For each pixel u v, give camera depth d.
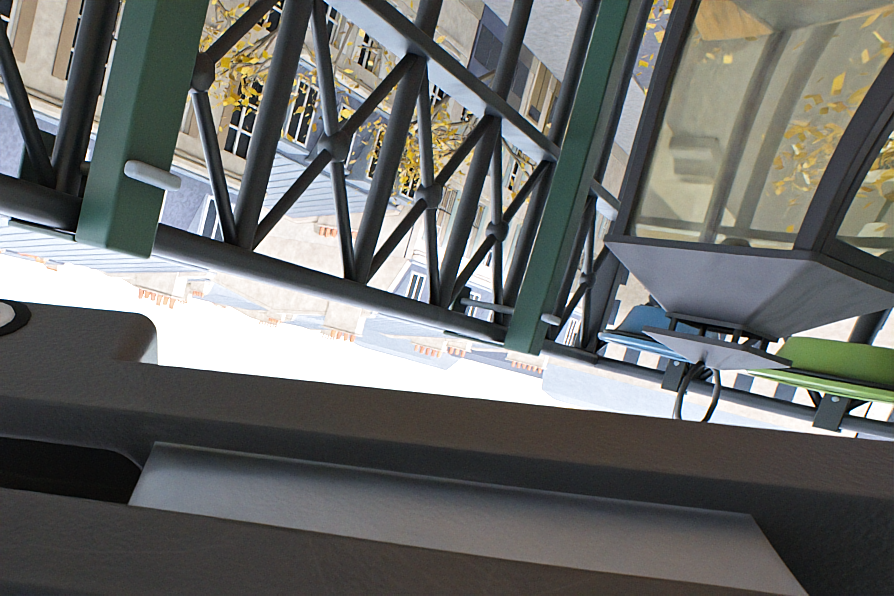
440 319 0.519
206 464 0.051
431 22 0.445
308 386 0.056
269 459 0.052
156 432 0.053
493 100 0.507
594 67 0.553
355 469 0.051
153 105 0.274
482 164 0.533
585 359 0.744
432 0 0.443
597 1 0.592
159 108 0.276
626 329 0.662
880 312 0.630
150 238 0.290
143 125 0.274
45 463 0.061
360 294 0.445
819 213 0.386
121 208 0.277
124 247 0.282
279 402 0.054
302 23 0.371
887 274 0.429
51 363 0.059
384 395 0.055
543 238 0.573
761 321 0.434
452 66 0.462
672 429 0.051
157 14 0.265
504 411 0.053
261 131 0.379
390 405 0.053
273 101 0.376
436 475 0.050
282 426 0.051
